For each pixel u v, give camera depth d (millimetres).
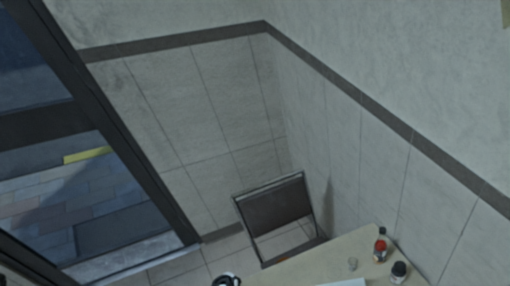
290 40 1274
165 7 1222
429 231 1001
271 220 1410
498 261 786
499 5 515
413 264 1203
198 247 2208
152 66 1334
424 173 890
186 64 1392
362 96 993
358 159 1215
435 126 768
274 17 1310
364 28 838
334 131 1293
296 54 1283
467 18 573
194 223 2039
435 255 1034
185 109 1522
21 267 1687
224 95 1569
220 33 1375
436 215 929
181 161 1697
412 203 1016
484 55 576
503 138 618
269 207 1360
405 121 861
